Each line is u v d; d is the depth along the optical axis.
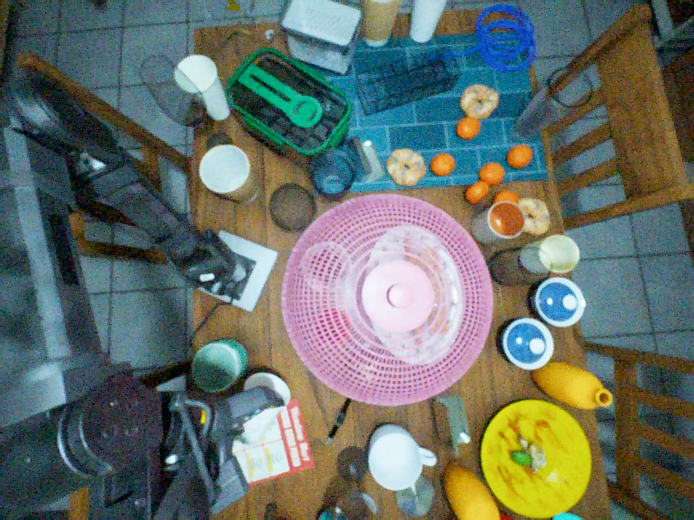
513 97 0.663
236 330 0.602
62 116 0.228
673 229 1.381
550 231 0.624
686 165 1.338
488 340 0.595
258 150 0.655
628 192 0.575
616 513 1.027
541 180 0.640
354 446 0.570
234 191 0.534
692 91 1.284
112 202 0.331
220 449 0.278
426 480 0.556
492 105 0.633
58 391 0.151
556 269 0.563
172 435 0.218
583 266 1.362
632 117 0.560
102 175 0.299
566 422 0.551
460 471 0.521
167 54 1.532
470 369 0.588
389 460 0.557
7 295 0.171
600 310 1.334
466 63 0.676
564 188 0.722
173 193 1.427
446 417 0.519
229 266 0.465
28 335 0.165
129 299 1.360
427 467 0.564
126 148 1.462
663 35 1.402
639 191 0.556
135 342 1.333
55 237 0.193
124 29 1.555
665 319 1.325
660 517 0.622
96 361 0.178
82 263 1.385
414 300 0.435
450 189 0.639
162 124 1.477
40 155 0.211
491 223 0.627
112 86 1.509
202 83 0.622
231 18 1.559
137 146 1.463
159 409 0.200
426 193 0.638
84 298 0.194
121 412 0.171
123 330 1.341
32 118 0.213
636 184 0.560
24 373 0.153
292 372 0.590
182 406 0.227
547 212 0.607
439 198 0.636
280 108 0.543
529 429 0.567
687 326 1.319
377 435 0.523
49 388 0.151
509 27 0.686
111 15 1.568
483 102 0.636
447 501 0.555
